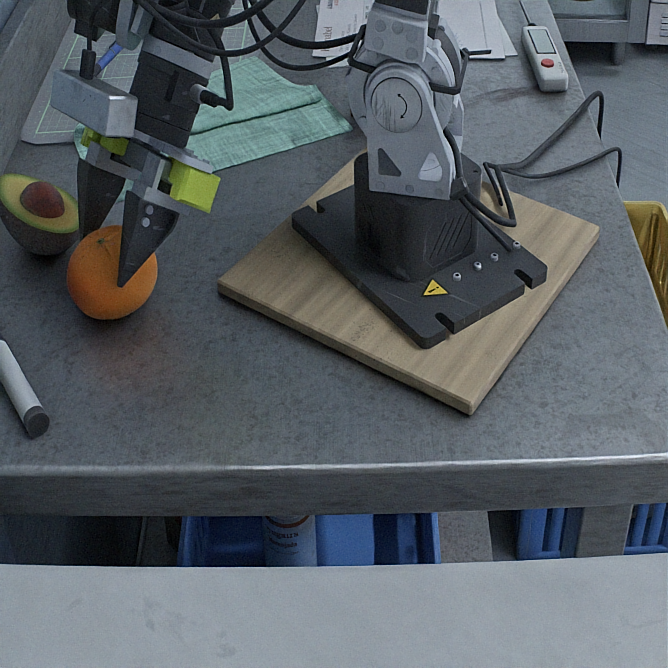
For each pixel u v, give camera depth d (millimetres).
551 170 944
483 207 780
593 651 578
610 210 896
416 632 593
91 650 587
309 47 765
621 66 3100
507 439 702
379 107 734
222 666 579
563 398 729
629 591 607
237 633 596
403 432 710
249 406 732
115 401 739
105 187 818
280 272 823
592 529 755
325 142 987
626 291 814
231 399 738
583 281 824
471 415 720
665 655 573
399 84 721
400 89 723
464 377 730
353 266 810
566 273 815
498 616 599
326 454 697
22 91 1023
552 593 609
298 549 1268
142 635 595
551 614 598
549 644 583
